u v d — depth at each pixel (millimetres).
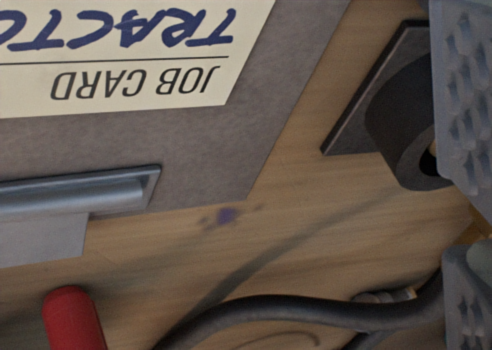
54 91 224
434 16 83
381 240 376
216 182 288
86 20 209
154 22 218
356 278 398
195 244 324
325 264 375
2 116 225
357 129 293
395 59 269
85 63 220
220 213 313
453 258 88
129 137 254
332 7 240
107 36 216
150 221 301
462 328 85
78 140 247
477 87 72
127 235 303
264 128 274
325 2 238
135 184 263
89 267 310
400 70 274
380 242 377
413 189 290
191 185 284
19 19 202
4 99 220
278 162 300
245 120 267
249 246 339
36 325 329
